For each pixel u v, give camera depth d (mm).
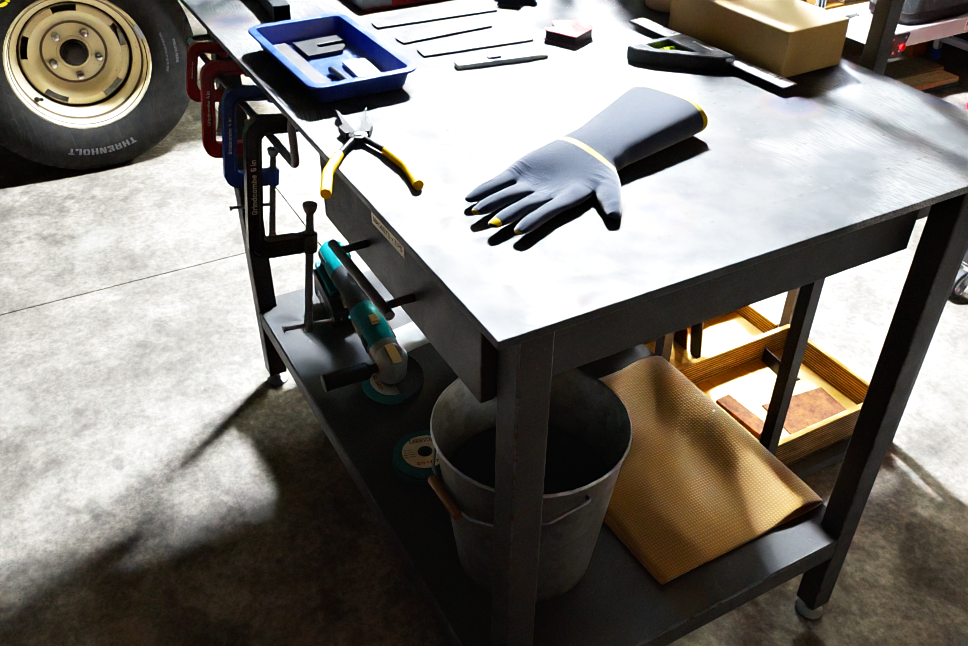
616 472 1222
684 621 1322
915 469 1872
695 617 1330
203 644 1521
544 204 881
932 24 3267
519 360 836
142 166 2935
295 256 2507
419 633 1543
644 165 986
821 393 1970
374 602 1592
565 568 1299
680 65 1220
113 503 1771
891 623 1571
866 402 1305
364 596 1602
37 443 1902
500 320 752
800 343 1537
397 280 1030
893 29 1223
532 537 1003
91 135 2822
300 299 1965
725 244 854
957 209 1087
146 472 1839
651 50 1220
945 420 1994
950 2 3273
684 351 2090
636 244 853
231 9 1403
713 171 977
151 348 2167
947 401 2046
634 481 1530
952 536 1729
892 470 1868
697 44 1241
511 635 1095
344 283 1791
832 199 929
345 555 1675
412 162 985
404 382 1705
